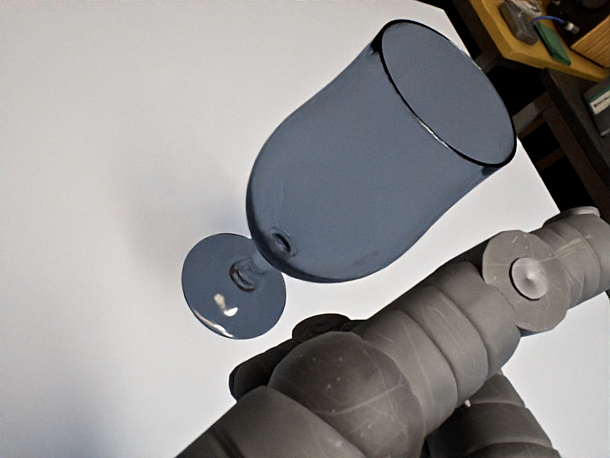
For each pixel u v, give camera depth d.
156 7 0.379
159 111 0.331
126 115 0.315
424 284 0.077
